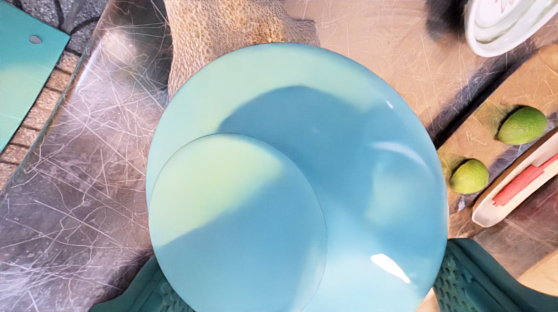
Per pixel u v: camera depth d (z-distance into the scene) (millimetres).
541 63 335
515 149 402
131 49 169
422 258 90
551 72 347
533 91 359
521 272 473
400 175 88
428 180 88
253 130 97
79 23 853
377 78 93
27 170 180
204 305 88
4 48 820
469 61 293
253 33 174
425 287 92
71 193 196
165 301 91
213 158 82
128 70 174
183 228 89
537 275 493
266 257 80
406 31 243
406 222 88
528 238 479
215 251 86
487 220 492
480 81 316
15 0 797
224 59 108
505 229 499
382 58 247
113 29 161
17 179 181
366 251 90
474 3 228
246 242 82
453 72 292
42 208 194
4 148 937
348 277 92
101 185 201
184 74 176
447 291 96
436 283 104
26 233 198
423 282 91
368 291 93
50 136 175
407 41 249
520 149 401
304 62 96
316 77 94
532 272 497
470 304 83
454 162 372
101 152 190
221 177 82
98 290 244
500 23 270
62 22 840
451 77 294
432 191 88
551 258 490
